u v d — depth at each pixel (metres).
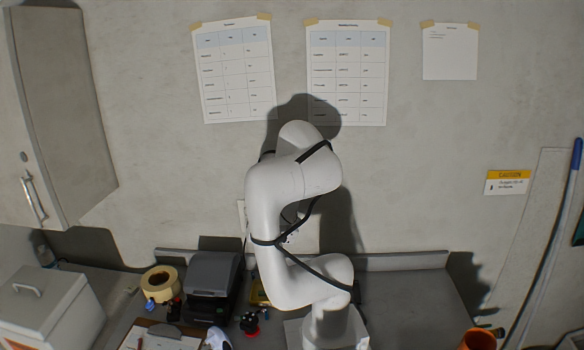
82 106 0.703
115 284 0.931
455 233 0.823
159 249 0.951
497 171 0.723
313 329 0.593
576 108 0.617
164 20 0.660
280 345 0.662
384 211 0.816
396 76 0.663
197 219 0.896
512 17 0.559
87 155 0.730
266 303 0.775
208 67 0.700
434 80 0.654
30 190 0.595
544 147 0.677
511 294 0.909
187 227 0.914
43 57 0.550
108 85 0.743
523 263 0.845
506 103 0.649
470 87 0.648
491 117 0.670
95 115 0.759
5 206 0.637
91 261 1.058
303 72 0.685
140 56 0.703
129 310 0.765
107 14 0.660
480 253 0.846
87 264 1.071
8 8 0.428
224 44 0.673
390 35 0.625
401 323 0.687
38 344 0.524
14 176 0.585
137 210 0.911
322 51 0.658
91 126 0.744
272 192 0.446
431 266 0.856
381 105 0.695
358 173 0.777
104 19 0.666
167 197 0.875
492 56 0.608
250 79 0.703
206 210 0.878
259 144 0.773
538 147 0.681
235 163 0.803
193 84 0.723
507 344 1.042
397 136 0.724
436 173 0.752
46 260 0.863
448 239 0.835
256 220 0.454
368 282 0.841
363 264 0.875
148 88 0.738
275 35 0.655
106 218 0.945
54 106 0.602
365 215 0.828
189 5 0.640
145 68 0.715
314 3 0.615
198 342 0.669
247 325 0.672
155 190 0.869
